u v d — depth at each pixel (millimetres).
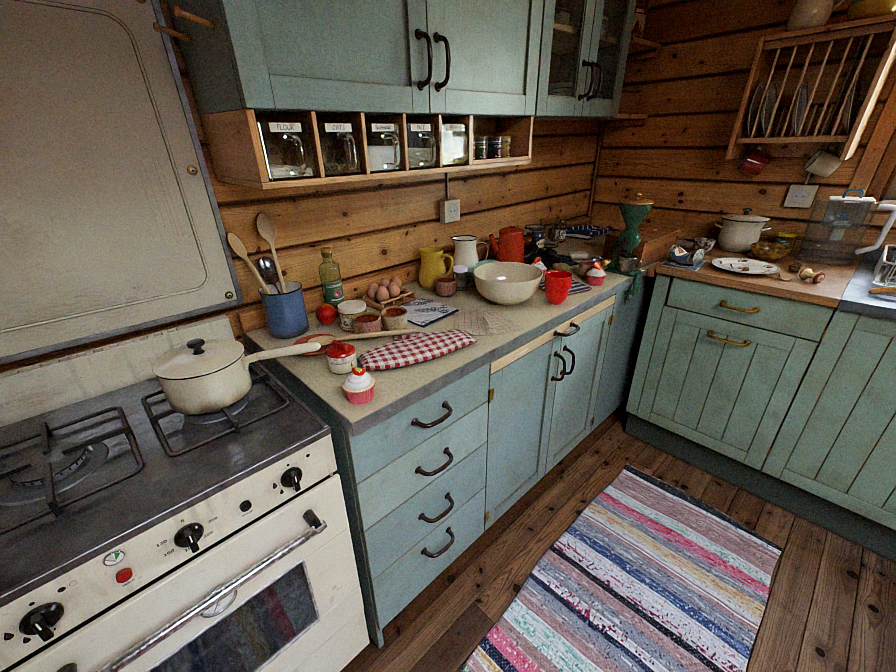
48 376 862
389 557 1066
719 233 1786
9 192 779
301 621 954
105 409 856
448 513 1207
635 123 2002
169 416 855
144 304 978
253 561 769
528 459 1507
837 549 1486
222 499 696
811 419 1427
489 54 1116
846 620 1278
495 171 1698
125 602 634
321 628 974
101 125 834
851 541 1514
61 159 811
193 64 865
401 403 865
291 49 782
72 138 812
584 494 1713
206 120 922
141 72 850
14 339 847
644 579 1385
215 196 1022
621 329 1729
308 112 845
